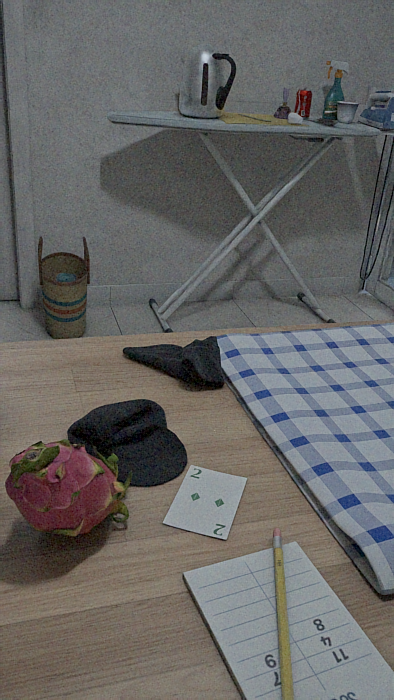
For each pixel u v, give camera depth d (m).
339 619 0.457
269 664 0.420
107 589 0.474
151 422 0.676
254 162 2.725
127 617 0.452
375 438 0.662
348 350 0.844
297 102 2.506
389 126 2.439
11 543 0.508
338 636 0.444
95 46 2.340
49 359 0.792
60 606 0.457
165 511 0.555
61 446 0.488
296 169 2.584
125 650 0.428
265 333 0.864
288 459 0.621
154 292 2.870
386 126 2.435
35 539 0.514
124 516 0.546
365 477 0.593
